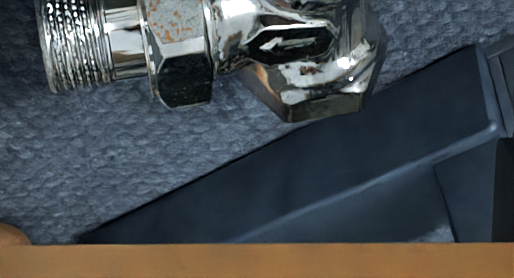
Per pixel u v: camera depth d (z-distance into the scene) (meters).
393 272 0.090
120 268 0.091
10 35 0.364
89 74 0.327
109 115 0.393
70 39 0.322
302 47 0.330
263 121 0.403
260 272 0.090
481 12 0.376
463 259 0.092
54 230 0.433
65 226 0.432
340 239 0.402
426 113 0.382
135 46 0.324
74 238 0.438
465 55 0.383
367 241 0.404
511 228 0.157
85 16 0.322
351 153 0.390
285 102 0.343
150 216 0.422
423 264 0.091
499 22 0.380
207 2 0.320
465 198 0.366
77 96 0.385
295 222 0.394
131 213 0.429
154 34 0.316
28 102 0.385
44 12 0.323
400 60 0.388
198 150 0.410
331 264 0.091
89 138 0.400
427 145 0.377
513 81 0.377
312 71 0.338
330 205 0.389
